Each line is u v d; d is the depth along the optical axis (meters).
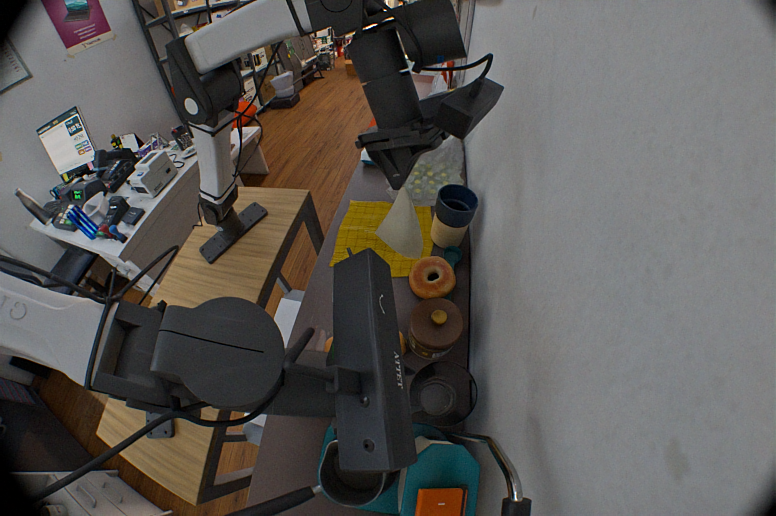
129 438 0.071
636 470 0.063
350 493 0.229
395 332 0.142
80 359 0.081
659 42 0.068
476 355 0.382
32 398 0.564
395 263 0.528
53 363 0.068
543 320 0.197
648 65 0.080
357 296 0.142
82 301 0.096
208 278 0.488
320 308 0.464
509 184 0.335
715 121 0.050
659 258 0.085
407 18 0.182
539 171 0.237
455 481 0.181
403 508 0.165
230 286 0.480
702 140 0.058
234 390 0.092
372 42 0.202
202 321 0.102
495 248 0.375
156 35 1.258
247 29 0.190
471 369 0.393
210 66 0.219
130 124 1.364
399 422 0.104
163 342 0.086
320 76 3.735
